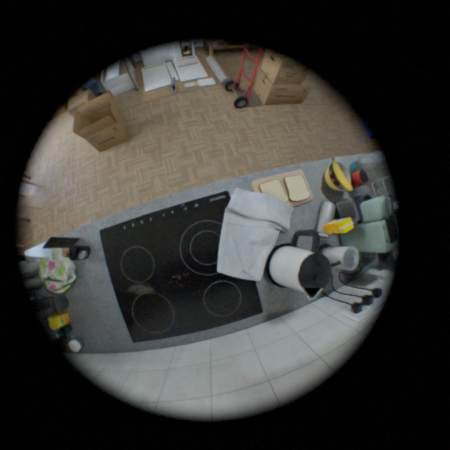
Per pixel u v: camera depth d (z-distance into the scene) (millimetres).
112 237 632
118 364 493
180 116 1658
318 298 610
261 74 1402
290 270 454
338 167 579
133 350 592
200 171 1593
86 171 1607
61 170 1616
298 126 1650
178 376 400
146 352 573
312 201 648
